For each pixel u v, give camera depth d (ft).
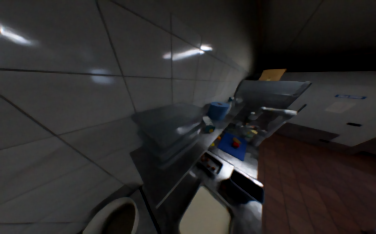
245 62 3.788
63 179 0.856
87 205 1.215
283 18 2.473
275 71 4.185
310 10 2.172
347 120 5.392
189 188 2.058
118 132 1.043
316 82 5.747
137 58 0.832
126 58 0.772
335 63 7.014
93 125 0.827
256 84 4.459
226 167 2.609
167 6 0.812
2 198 0.632
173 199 1.851
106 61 0.691
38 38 0.465
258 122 5.093
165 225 1.526
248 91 4.822
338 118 5.582
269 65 8.842
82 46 0.577
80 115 0.728
